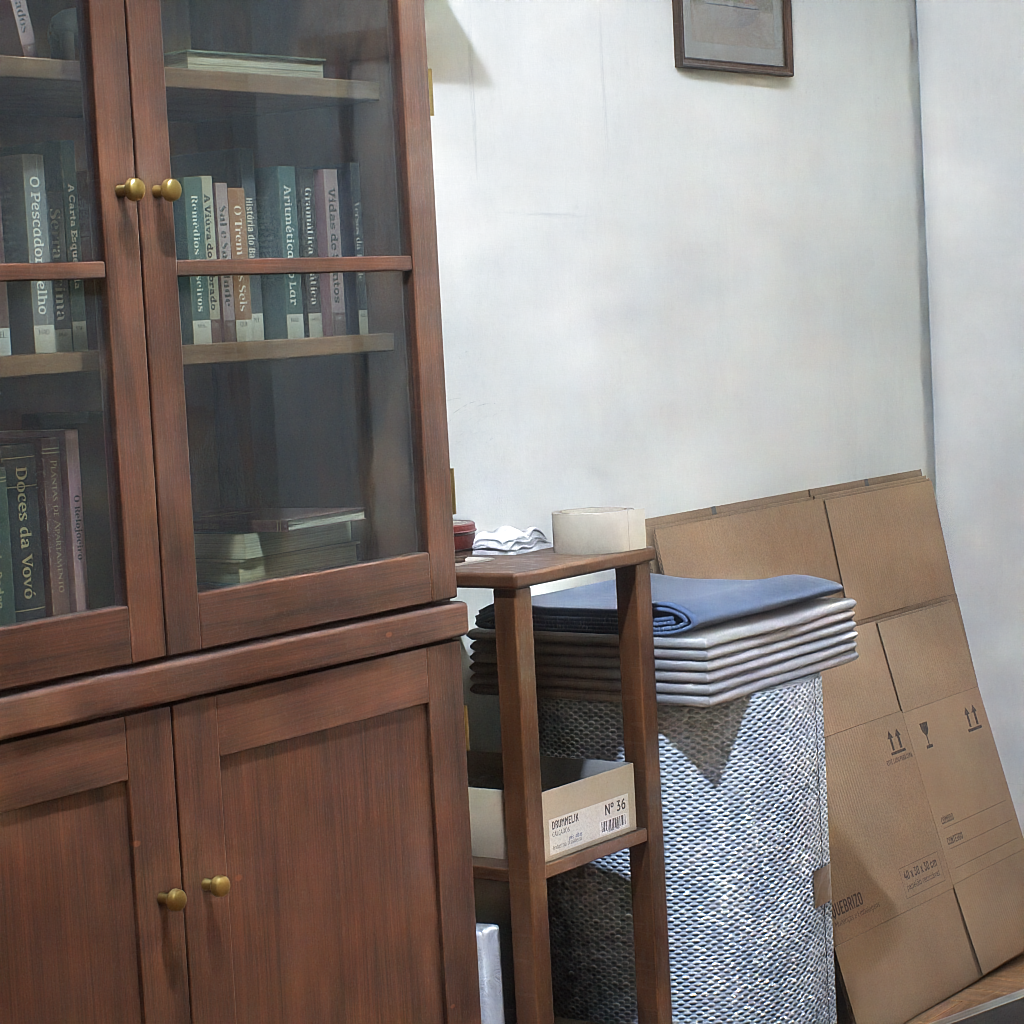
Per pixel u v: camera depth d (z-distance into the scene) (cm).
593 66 349.1
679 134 367.7
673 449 366.5
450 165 322.1
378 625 254.2
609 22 352.4
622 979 308.3
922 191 432.8
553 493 341.3
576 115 345.7
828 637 323.1
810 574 381.0
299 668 244.2
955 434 430.9
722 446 377.9
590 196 348.6
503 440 331.8
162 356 229.5
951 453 431.7
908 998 368.7
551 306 340.8
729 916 306.4
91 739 222.2
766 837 308.0
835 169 407.0
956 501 432.0
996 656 430.3
